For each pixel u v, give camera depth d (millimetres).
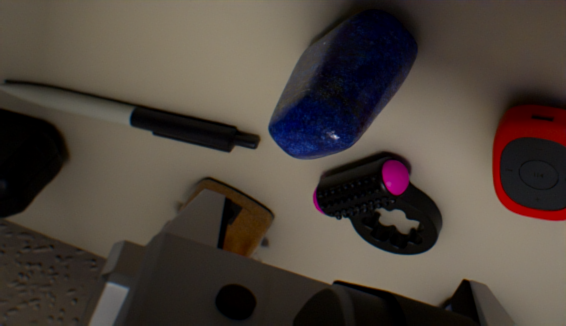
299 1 295
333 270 394
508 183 297
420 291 383
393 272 380
